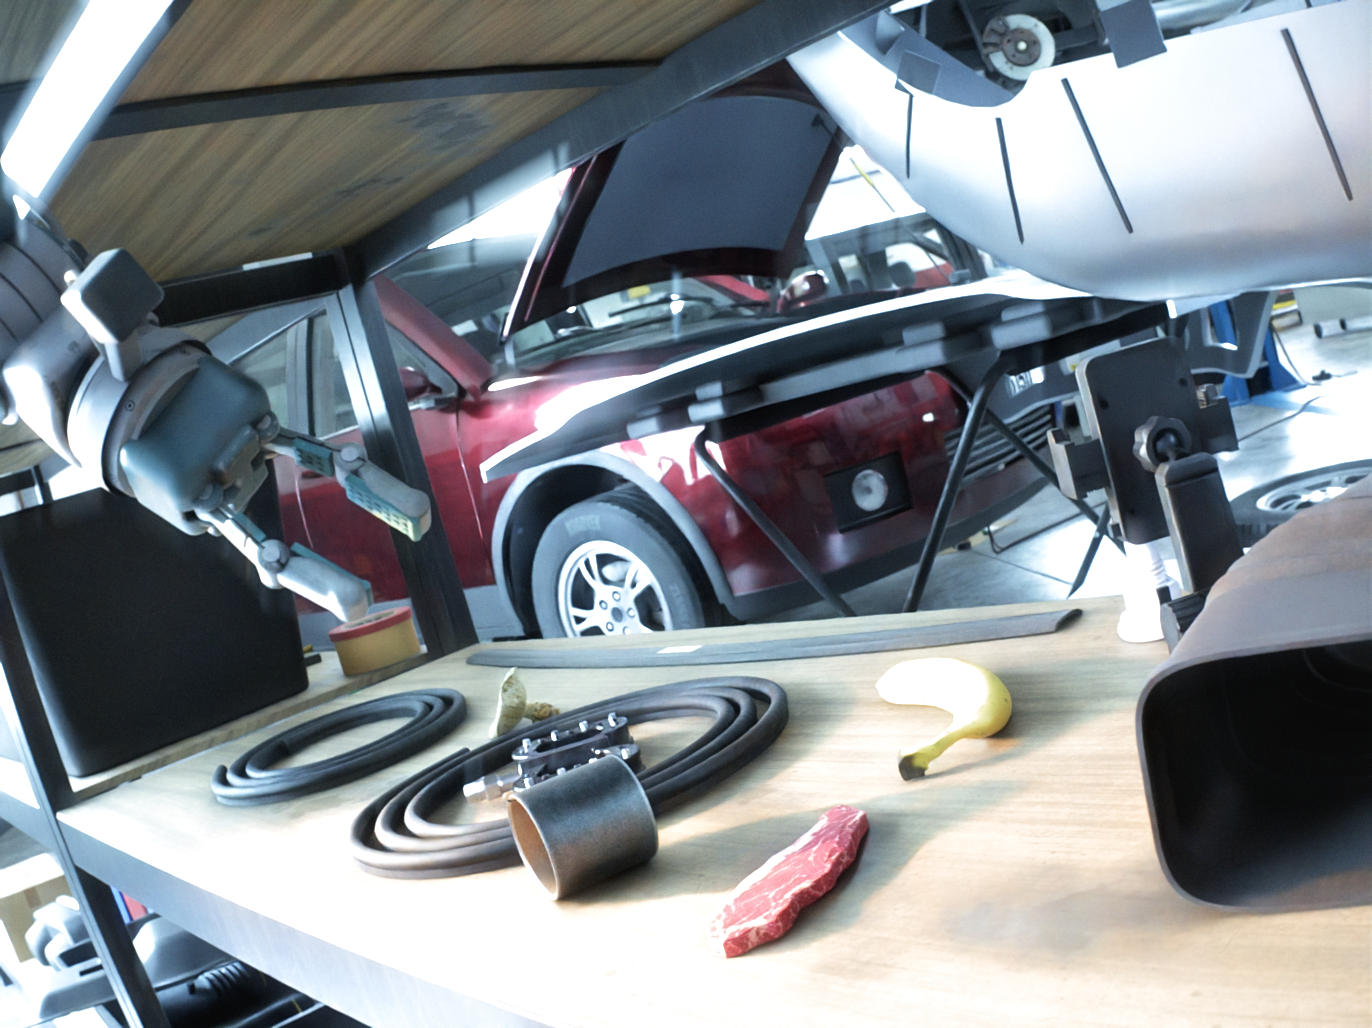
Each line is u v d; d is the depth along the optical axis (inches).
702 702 36.80
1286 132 31.70
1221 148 33.33
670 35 40.97
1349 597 16.60
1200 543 26.20
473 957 23.54
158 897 38.00
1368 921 14.96
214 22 27.28
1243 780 19.92
